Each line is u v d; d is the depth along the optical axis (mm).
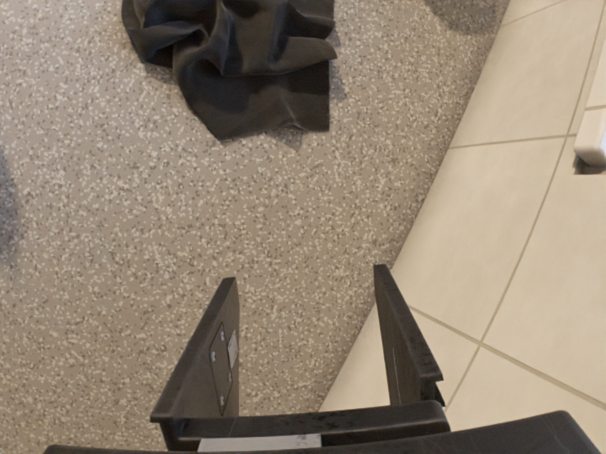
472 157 366
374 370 352
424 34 395
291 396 391
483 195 329
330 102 377
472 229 323
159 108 339
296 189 375
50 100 313
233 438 79
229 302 141
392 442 69
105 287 339
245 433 80
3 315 316
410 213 406
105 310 340
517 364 227
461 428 240
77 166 325
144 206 343
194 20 327
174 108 342
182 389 87
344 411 85
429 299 332
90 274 335
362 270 398
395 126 395
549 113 294
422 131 403
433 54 400
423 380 85
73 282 331
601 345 183
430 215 387
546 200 263
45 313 326
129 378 350
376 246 400
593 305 198
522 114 325
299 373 391
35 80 308
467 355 267
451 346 284
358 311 401
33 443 329
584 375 184
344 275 394
